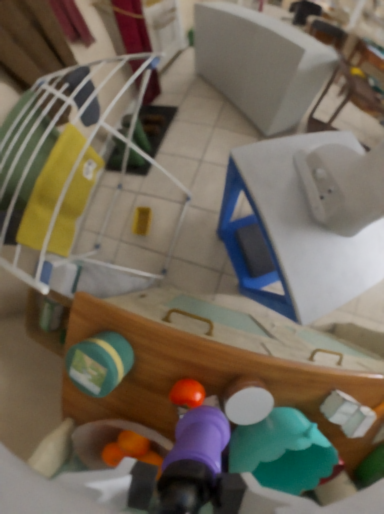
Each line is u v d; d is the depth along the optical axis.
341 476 0.208
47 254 0.957
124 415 0.299
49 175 0.288
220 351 0.296
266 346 0.432
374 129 1.151
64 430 0.261
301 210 0.337
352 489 0.143
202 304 0.900
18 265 0.810
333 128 1.048
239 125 1.233
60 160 0.298
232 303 1.167
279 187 0.342
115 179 1.269
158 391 0.298
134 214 1.241
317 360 0.394
